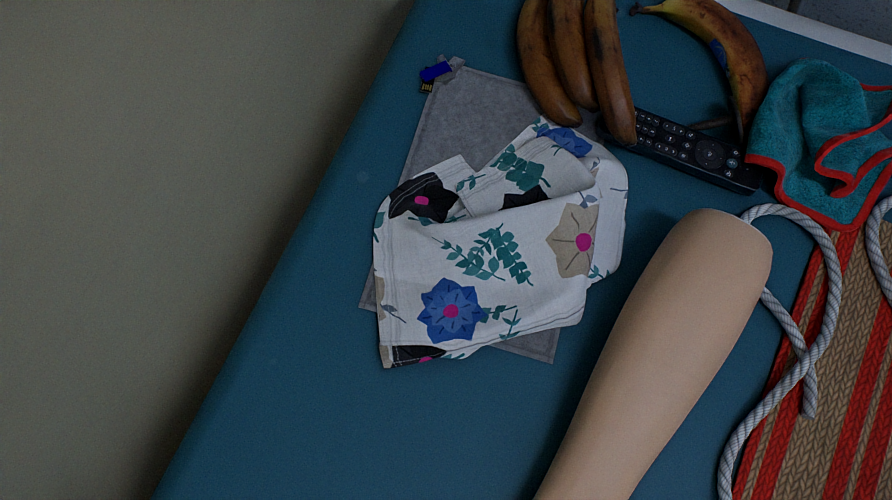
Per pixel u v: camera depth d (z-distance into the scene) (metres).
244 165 0.649
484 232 0.653
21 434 0.483
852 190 0.729
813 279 0.703
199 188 0.581
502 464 0.635
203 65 0.512
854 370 0.676
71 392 0.520
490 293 0.660
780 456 0.647
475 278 0.666
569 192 0.689
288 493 0.618
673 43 0.790
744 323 0.624
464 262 0.671
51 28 0.362
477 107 0.749
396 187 0.717
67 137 0.404
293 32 0.639
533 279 0.657
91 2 0.381
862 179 0.741
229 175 0.627
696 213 0.654
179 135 0.518
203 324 0.709
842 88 0.736
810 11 1.683
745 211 0.721
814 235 0.713
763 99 0.740
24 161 0.380
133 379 0.608
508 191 0.708
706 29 0.769
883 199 0.728
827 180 0.738
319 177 0.885
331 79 0.785
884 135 0.755
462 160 0.726
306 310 0.671
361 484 0.623
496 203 0.702
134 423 0.648
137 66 0.439
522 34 0.750
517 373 0.662
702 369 0.603
